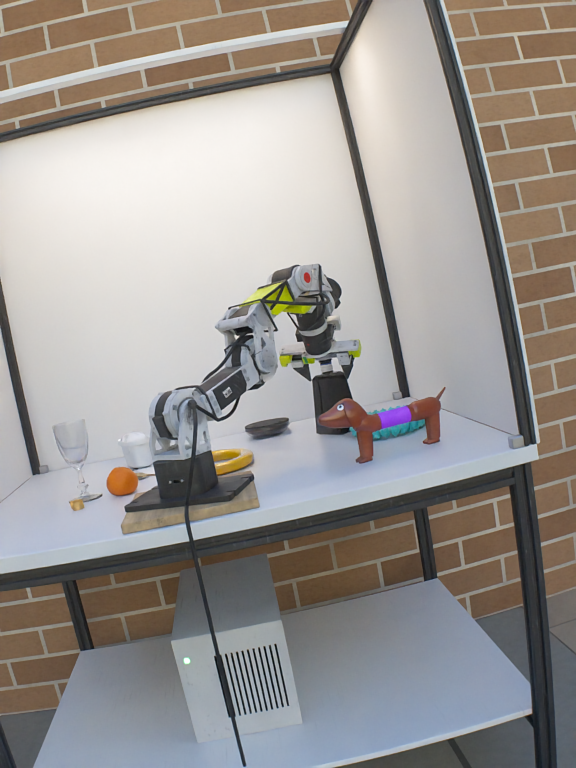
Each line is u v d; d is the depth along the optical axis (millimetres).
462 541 1943
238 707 1244
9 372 1782
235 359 1264
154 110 1784
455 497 1053
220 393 1185
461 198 1155
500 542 1947
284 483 1175
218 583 1495
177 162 1789
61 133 1784
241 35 1886
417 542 1939
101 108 1763
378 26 1356
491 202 1029
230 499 1068
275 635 1240
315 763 1107
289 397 1811
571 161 1922
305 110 1788
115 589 1919
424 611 1610
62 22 1870
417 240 1458
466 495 1054
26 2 1865
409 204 1457
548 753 1078
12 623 1914
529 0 1905
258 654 1241
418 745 1099
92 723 1387
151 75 1882
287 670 1243
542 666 1072
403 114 1350
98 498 1355
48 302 1798
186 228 1795
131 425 1810
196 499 1083
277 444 1543
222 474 1344
